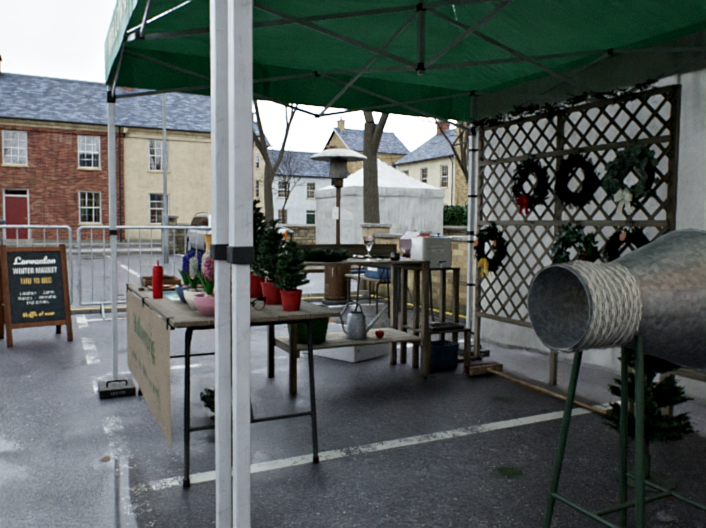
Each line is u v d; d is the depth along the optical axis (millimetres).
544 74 4596
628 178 3936
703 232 2039
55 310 5840
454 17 4374
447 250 4952
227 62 1411
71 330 5887
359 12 3182
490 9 4048
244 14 1262
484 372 4671
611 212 3892
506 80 4957
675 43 3614
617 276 1824
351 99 4833
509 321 4781
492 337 5203
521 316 4674
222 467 1469
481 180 5096
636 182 3878
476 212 5343
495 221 4908
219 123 1411
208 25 3996
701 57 3453
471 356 5200
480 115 5265
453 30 4497
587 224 4064
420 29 3330
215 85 1402
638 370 1828
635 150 3634
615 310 1760
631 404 3338
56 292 5876
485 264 4857
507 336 5004
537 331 1924
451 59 4829
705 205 3465
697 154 3504
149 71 4150
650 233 3791
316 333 4293
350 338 4489
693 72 3516
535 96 4617
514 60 3652
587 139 4237
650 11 3508
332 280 8666
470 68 4989
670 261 1907
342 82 4740
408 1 4064
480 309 5173
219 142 1414
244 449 1324
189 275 2880
